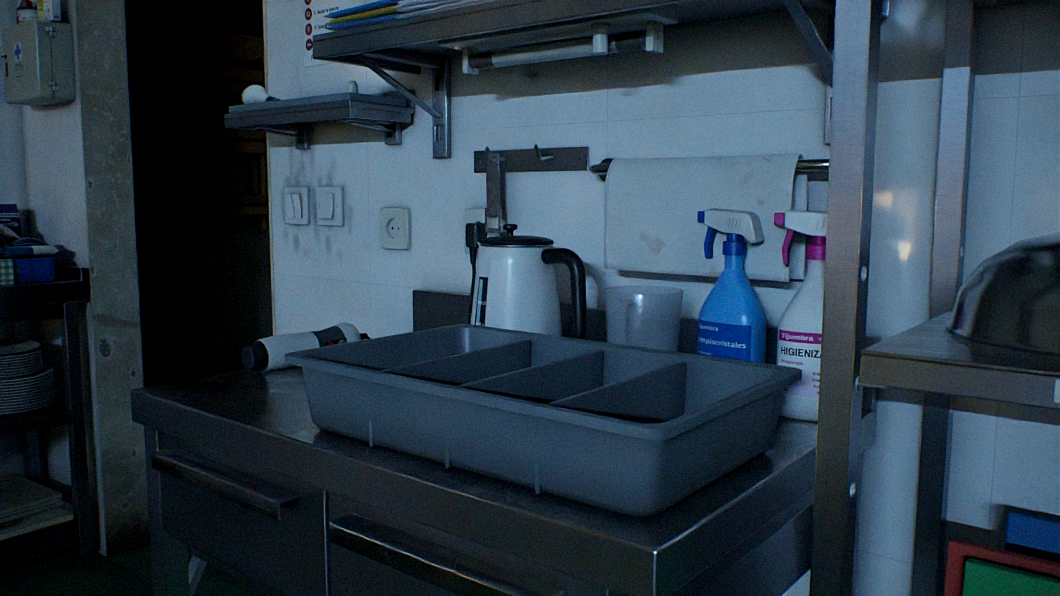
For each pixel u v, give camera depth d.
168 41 3.425
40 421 2.565
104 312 2.675
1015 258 0.783
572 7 1.096
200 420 1.123
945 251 1.048
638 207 1.261
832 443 0.764
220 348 3.820
